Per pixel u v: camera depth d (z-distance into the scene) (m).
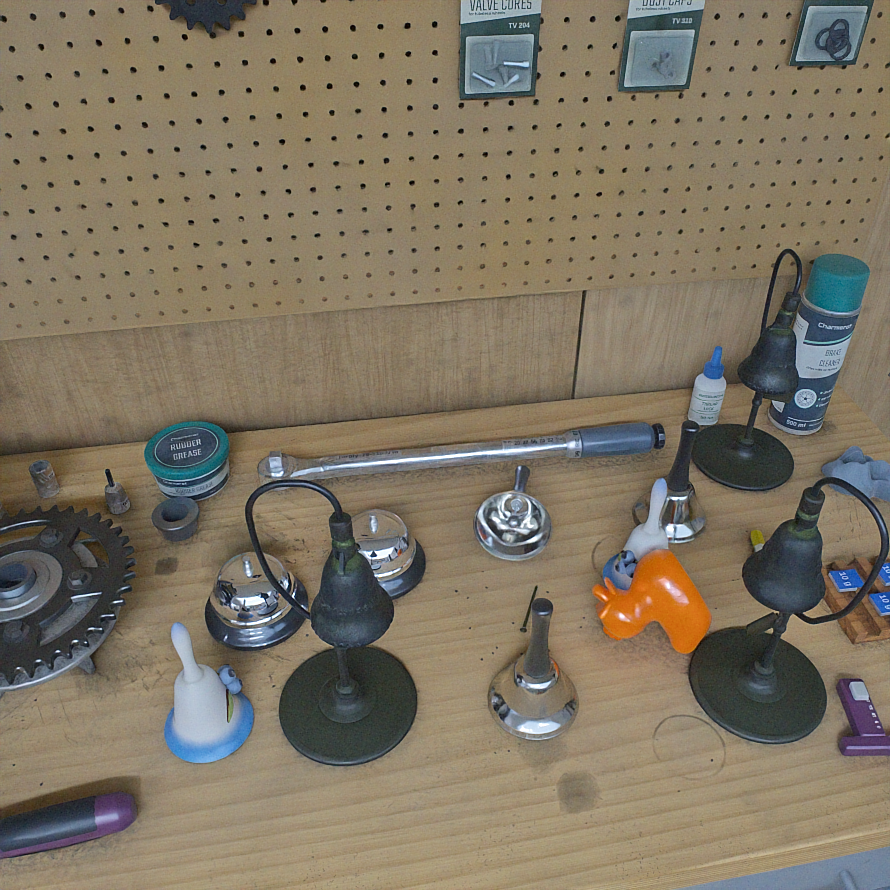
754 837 0.631
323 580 0.609
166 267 0.875
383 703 0.714
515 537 0.871
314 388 1.021
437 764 0.682
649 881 0.615
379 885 0.606
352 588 0.601
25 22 0.711
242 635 0.767
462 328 1.001
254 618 0.759
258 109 0.790
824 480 0.583
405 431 1.026
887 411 1.201
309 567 0.852
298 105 0.794
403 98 0.805
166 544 0.878
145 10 0.721
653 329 1.045
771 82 0.850
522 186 0.881
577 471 0.967
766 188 0.926
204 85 0.769
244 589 0.756
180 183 0.822
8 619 0.703
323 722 0.699
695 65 0.828
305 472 0.938
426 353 1.015
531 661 0.683
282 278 0.904
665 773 0.674
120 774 0.674
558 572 0.846
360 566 0.605
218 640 0.774
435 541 0.881
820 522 0.899
